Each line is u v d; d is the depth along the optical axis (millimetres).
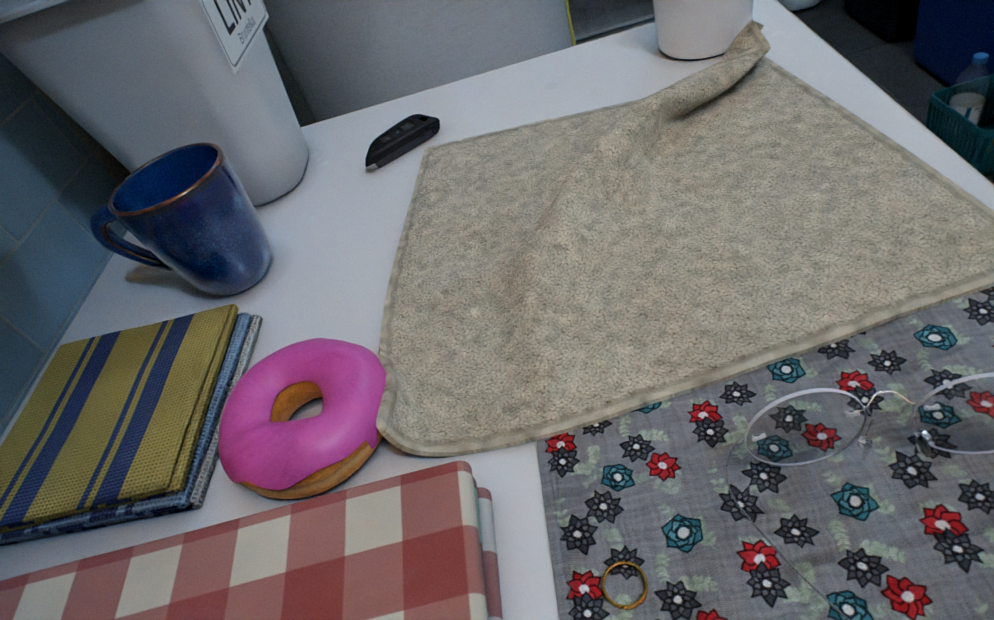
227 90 488
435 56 938
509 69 642
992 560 228
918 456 262
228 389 398
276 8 939
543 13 1005
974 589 224
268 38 1276
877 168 387
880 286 322
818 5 2612
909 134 407
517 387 341
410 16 893
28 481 362
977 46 1789
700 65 543
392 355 380
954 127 1673
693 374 316
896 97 2036
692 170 435
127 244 471
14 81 621
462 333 383
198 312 439
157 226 411
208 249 435
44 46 441
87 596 278
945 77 1974
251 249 462
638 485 285
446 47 933
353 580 251
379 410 322
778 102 466
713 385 313
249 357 422
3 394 532
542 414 323
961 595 223
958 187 358
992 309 300
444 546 250
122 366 417
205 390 381
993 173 1678
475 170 511
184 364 402
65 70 456
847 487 260
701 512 268
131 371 411
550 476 301
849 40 2355
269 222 552
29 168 614
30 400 418
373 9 883
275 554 268
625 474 291
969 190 359
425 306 408
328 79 995
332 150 620
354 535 264
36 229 605
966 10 1791
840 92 460
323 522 272
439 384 358
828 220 365
